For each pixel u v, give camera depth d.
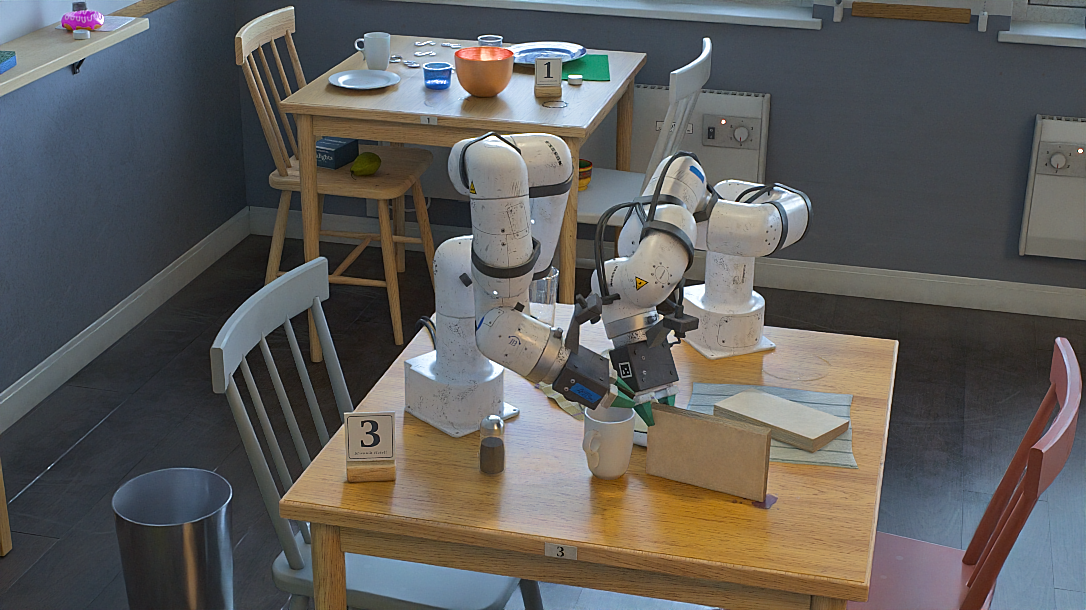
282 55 5.066
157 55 4.581
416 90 4.199
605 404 2.172
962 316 4.750
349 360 4.403
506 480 2.260
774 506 2.203
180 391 4.209
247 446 2.490
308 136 4.127
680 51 4.745
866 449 2.362
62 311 4.219
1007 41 4.475
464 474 2.275
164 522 3.229
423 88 4.219
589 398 2.160
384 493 2.221
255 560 3.445
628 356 2.217
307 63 5.055
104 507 3.645
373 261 5.103
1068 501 3.731
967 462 3.902
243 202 5.271
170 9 4.628
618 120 4.644
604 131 4.794
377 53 4.336
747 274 2.642
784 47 4.665
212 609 3.114
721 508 2.196
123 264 4.517
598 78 4.323
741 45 4.694
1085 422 4.112
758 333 2.676
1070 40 4.432
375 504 2.193
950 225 4.740
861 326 4.670
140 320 4.627
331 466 2.292
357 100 4.101
